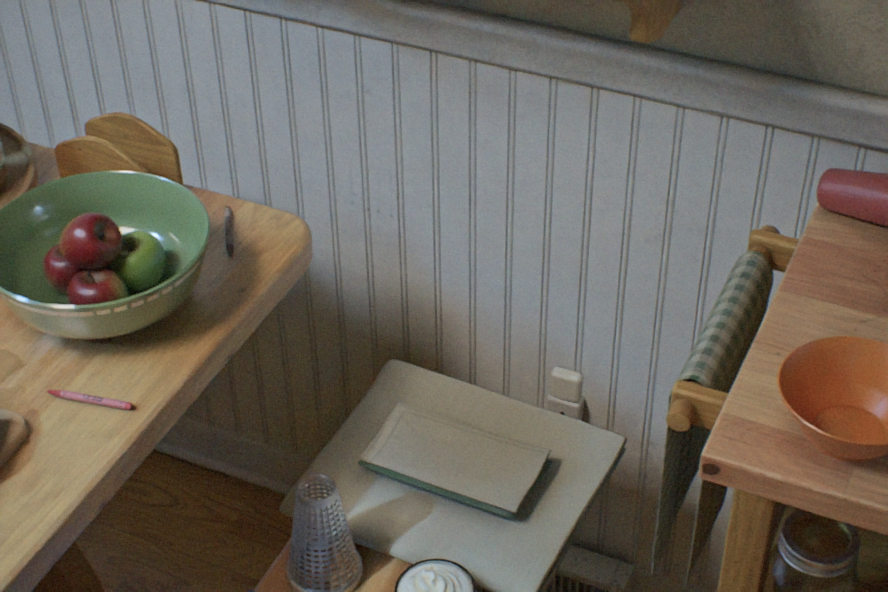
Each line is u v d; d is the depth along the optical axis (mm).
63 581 1856
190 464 2471
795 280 1472
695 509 2059
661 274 1836
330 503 1614
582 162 1782
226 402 2362
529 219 1870
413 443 1811
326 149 1946
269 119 1954
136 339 1579
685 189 1742
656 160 1735
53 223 1657
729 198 1724
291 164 1987
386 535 1727
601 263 1864
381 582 1703
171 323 1599
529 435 1853
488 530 1734
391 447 1806
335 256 2060
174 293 1530
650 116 1702
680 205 1759
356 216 1994
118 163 1706
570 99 1734
